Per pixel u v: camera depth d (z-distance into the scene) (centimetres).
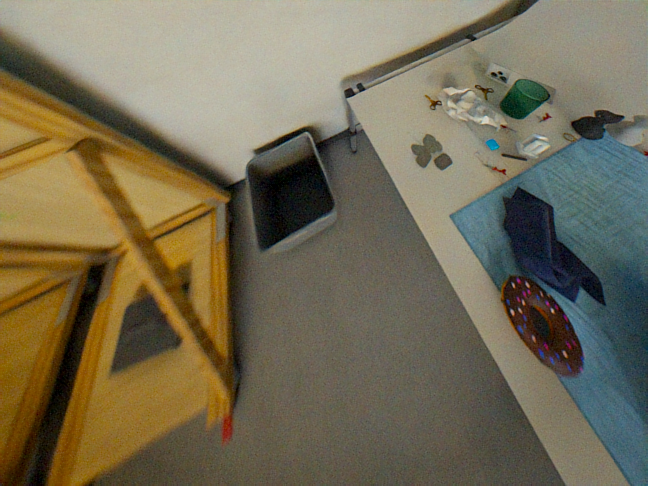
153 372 69.2
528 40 80.6
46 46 43.4
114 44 47.9
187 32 52.4
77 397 68.4
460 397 63.7
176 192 83.2
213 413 62.0
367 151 117.8
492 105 66.3
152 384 67.6
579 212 46.4
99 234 81.6
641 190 47.1
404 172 57.8
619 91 62.2
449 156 58.6
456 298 76.8
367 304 79.5
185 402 64.2
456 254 45.4
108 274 89.1
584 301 38.4
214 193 90.8
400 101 72.8
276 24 60.4
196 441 66.3
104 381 69.7
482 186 52.7
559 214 46.8
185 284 81.0
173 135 73.1
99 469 59.0
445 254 45.7
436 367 67.9
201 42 55.4
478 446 58.4
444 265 44.6
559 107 62.4
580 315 37.5
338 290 83.3
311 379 70.4
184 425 68.6
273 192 110.4
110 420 64.3
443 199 52.2
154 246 56.3
